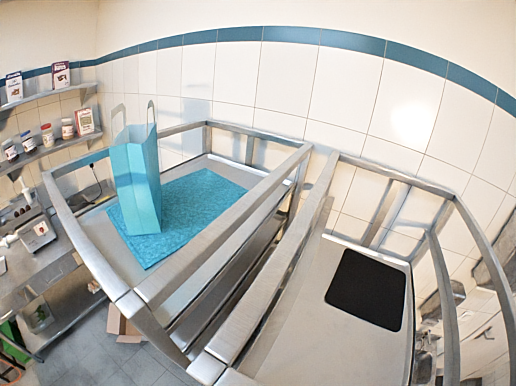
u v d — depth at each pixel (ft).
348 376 0.941
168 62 2.649
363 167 1.842
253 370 0.692
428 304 1.921
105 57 3.492
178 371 3.440
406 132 1.606
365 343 1.179
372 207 2.065
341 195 2.205
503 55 0.675
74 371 2.207
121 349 3.485
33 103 2.660
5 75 1.632
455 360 0.489
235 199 1.942
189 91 2.673
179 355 0.769
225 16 1.966
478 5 0.602
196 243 0.741
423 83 1.342
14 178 2.598
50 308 3.094
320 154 2.149
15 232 2.241
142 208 1.265
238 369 0.690
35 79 2.473
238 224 0.939
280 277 0.648
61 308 3.301
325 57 1.710
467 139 1.267
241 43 2.040
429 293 1.985
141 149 1.088
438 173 1.552
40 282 2.362
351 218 2.246
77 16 2.665
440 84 1.250
